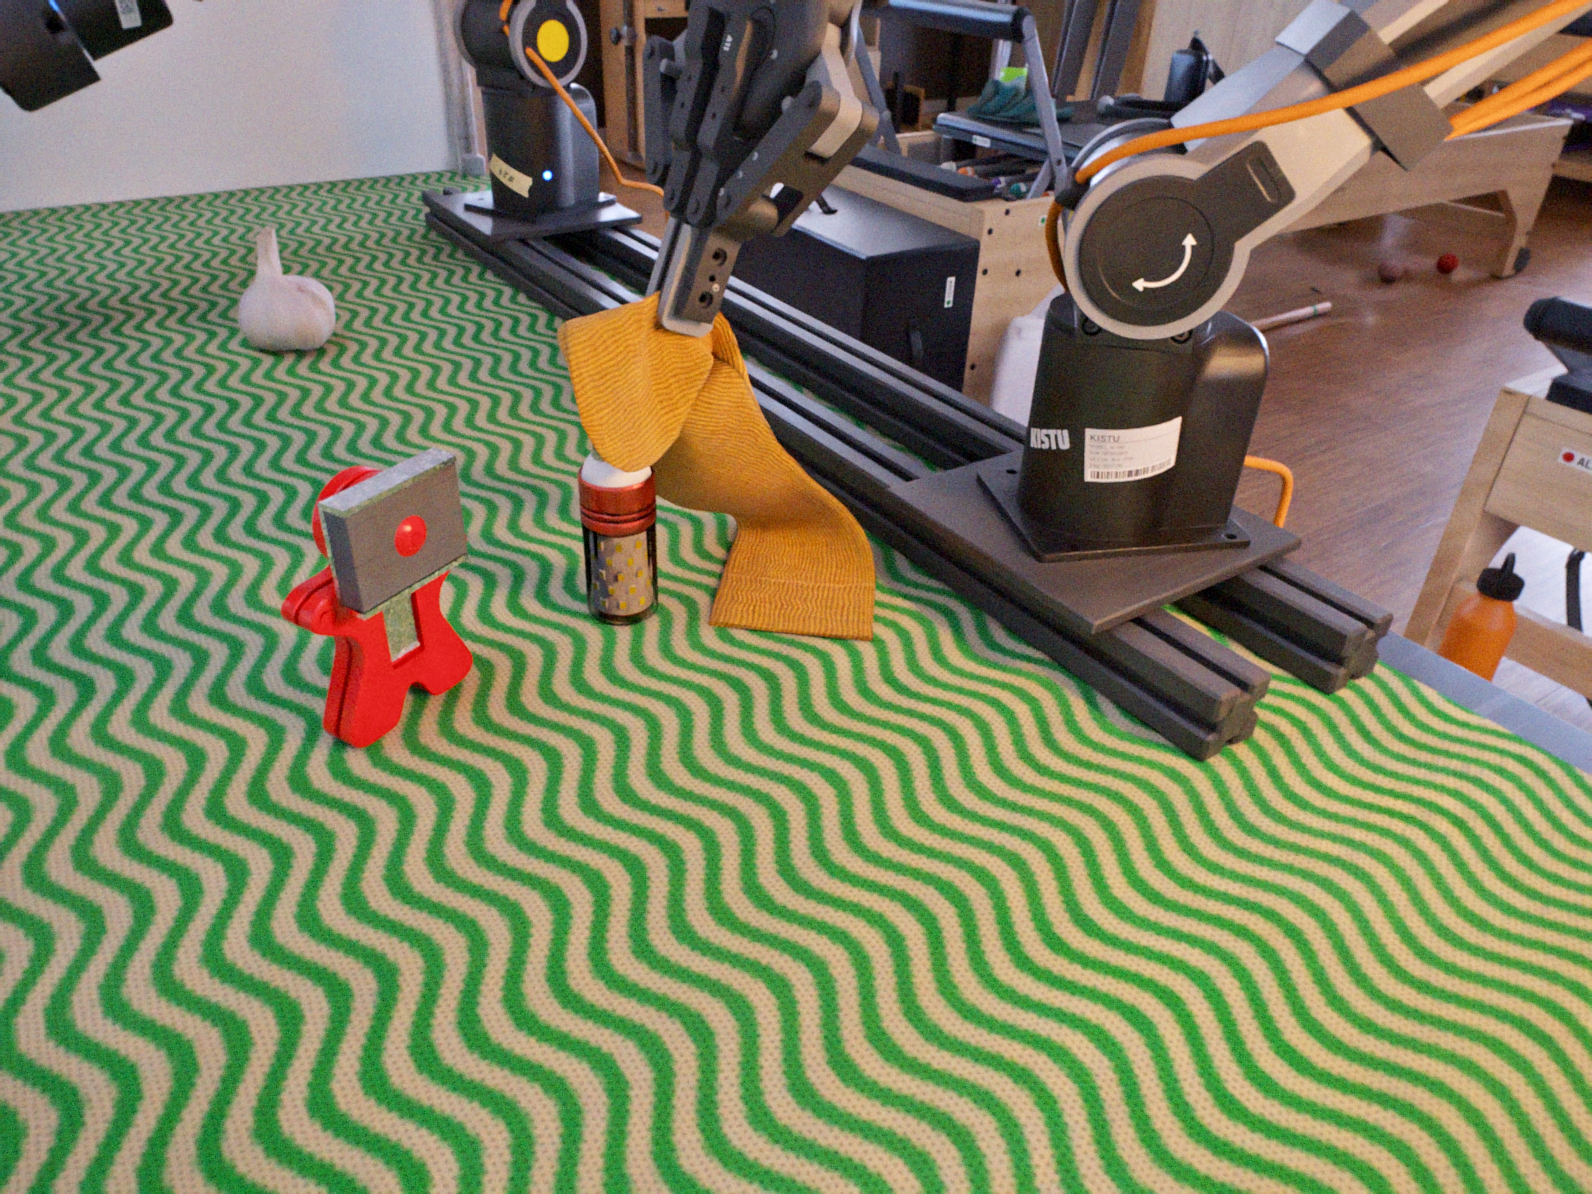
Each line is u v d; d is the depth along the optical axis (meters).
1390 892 0.362
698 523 0.551
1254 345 0.445
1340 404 2.650
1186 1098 0.298
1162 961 0.336
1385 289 3.443
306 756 0.399
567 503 0.564
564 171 0.880
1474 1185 0.280
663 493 0.513
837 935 0.340
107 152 0.995
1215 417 0.452
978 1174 0.278
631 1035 0.308
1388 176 2.952
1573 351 1.453
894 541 0.531
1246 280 3.473
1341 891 0.362
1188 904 0.355
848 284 2.121
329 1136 0.281
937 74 5.619
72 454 0.590
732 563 0.514
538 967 0.326
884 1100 0.294
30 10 0.609
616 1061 0.301
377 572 0.366
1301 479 2.303
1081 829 0.381
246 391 0.667
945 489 0.510
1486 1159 0.286
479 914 0.342
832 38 0.369
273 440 0.613
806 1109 0.291
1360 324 3.152
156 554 0.510
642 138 4.381
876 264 2.063
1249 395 0.450
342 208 1.021
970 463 0.591
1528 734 0.438
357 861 0.358
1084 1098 0.297
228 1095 0.289
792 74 0.370
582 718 0.422
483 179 1.133
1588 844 0.384
